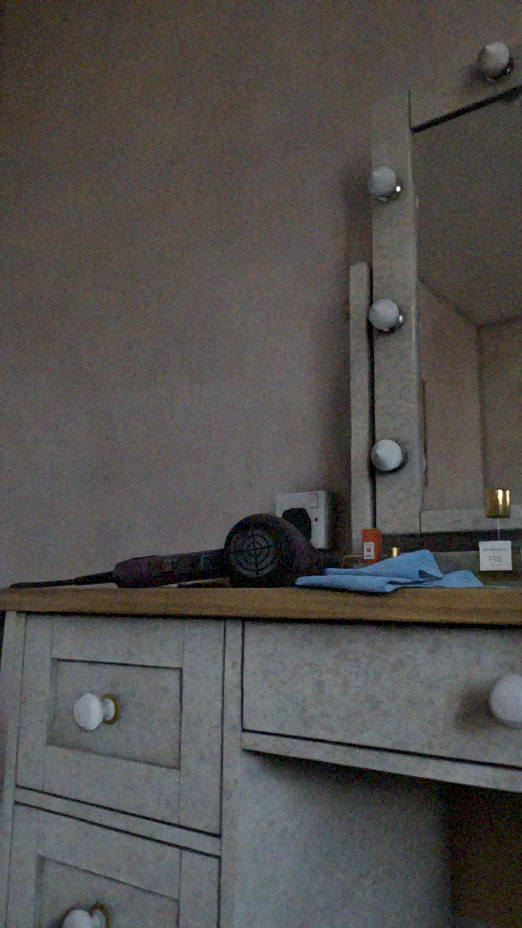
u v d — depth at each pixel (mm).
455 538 1019
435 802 913
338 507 1137
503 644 511
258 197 1329
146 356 1442
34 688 794
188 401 1357
